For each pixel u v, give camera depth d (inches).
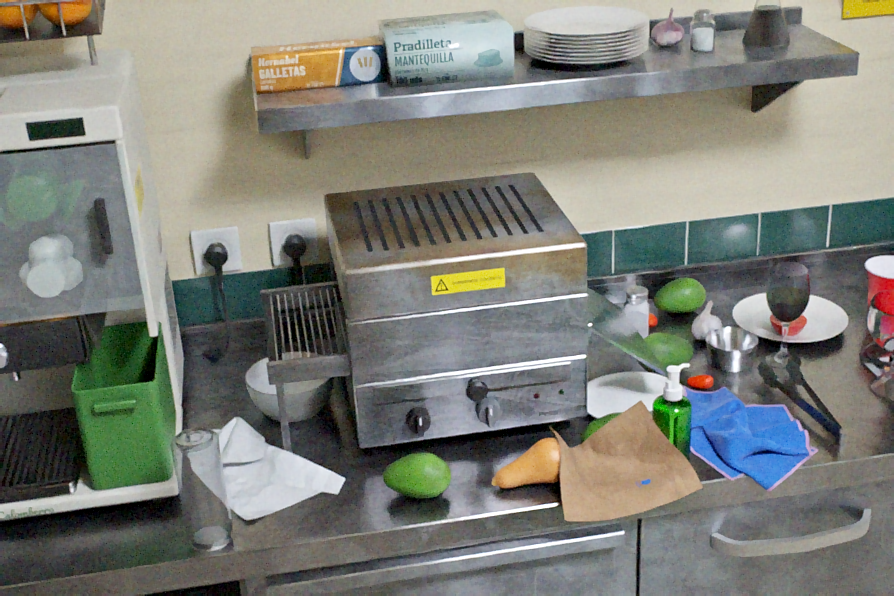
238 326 88.88
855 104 91.85
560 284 72.23
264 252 87.78
